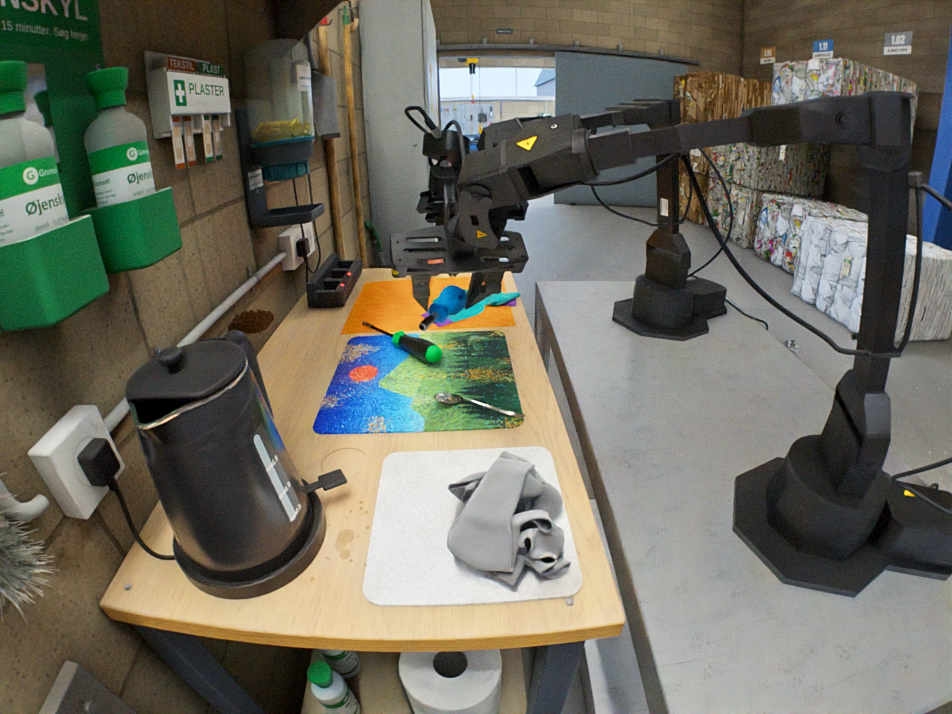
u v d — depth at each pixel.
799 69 3.440
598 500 0.558
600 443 0.592
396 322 0.973
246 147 0.776
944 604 0.303
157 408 0.398
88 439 0.360
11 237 0.247
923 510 0.358
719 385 0.705
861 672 0.274
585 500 0.519
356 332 0.935
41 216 0.261
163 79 0.460
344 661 0.831
